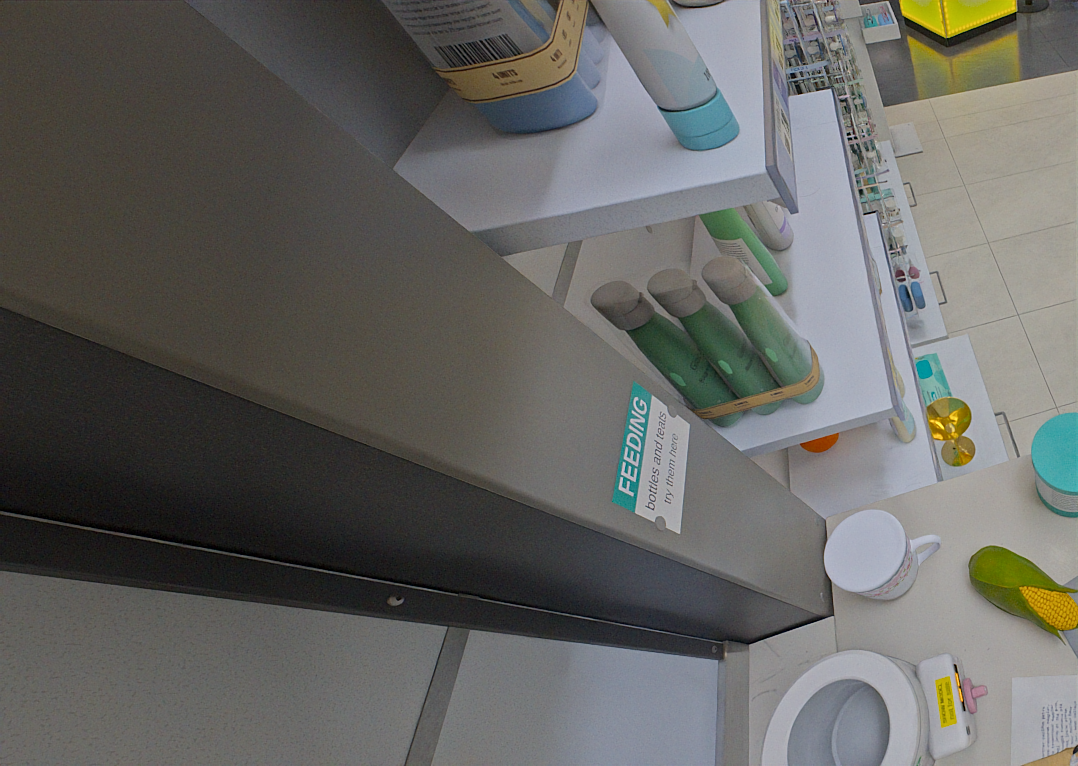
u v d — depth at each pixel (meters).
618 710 0.369
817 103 0.910
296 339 0.169
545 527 0.263
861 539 0.494
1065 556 0.590
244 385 0.154
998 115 2.898
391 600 0.249
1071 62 3.240
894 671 0.416
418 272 0.216
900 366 0.920
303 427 0.173
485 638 0.294
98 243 0.134
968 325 1.999
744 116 0.334
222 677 0.196
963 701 0.458
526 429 0.247
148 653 0.181
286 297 0.170
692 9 0.442
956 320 2.016
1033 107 2.936
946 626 0.551
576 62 0.331
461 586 0.283
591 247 0.491
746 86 0.358
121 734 0.171
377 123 0.318
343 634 0.234
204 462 0.172
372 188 0.208
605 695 0.362
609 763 0.350
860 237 0.690
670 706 0.421
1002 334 1.967
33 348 0.130
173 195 0.150
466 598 0.284
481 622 0.289
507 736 0.290
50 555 0.165
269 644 0.210
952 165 2.629
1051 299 2.064
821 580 0.566
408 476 0.206
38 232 0.125
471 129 0.336
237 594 0.202
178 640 0.188
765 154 0.302
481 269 0.248
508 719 0.293
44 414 0.144
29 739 0.156
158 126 0.151
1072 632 0.540
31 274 0.123
